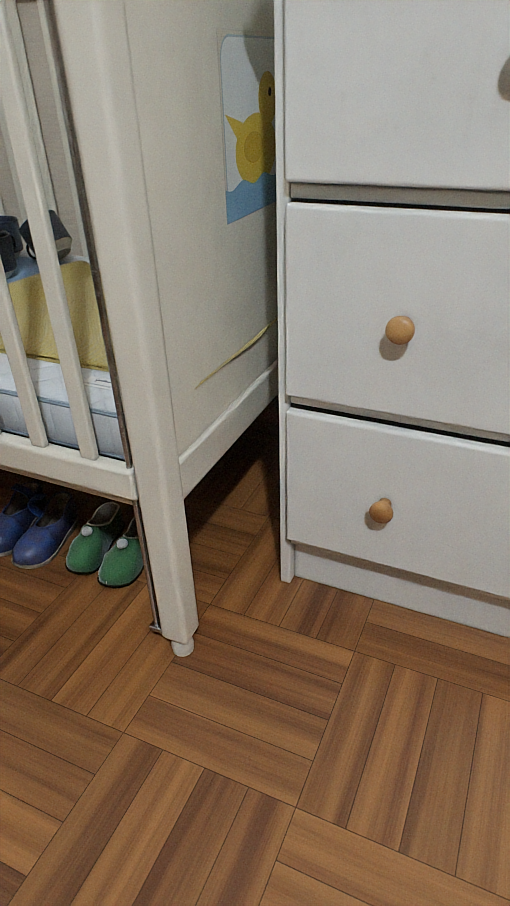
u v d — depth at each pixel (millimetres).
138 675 856
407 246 632
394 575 922
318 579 995
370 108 581
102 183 531
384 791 711
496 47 518
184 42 595
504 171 562
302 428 806
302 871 643
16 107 534
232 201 750
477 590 847
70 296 1067
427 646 886
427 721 785
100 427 749
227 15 656
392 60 554
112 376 655
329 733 775
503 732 770
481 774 725
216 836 674
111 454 767
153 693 831
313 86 591
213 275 744
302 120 611
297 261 689
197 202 676
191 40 605
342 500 840
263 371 957
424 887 628
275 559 1050
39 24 1193
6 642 912
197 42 615
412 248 631
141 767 743
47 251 602
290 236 678
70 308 1012
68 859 659
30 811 703
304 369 758
